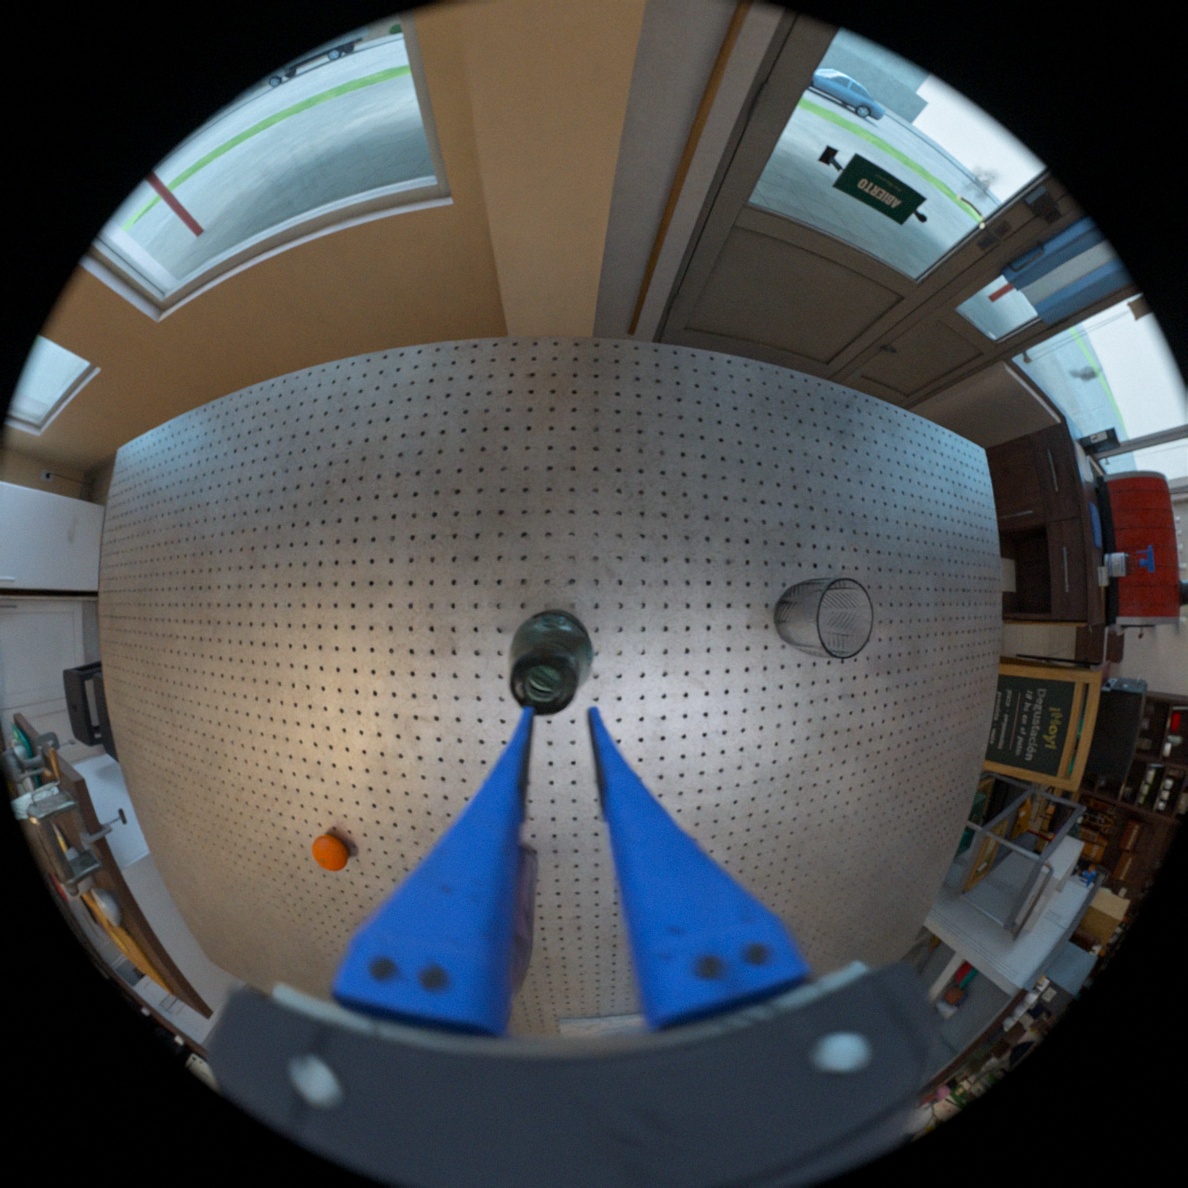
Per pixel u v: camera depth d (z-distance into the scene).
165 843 0.289
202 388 0.817
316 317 0.752
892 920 0.442
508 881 0.060
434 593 0.363
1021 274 0.297
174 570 0.315
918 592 0.429
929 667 0.433
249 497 0.334
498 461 0.370
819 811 0.410
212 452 0.323
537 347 0.374
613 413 0.383
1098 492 0.550
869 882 0.427
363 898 0.345
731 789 0.395
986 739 0.460
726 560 0.403
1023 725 0.852
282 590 0.342
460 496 0.366
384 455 0.356
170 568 0.314
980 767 0.460
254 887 0.319
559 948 0.373
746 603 0.397
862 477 0.418
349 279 0.648
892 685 0.423
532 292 0.565
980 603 0.453
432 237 0.589
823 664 0.408
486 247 0.662
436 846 0.062
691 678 0.390
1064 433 0.540
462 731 0.365
